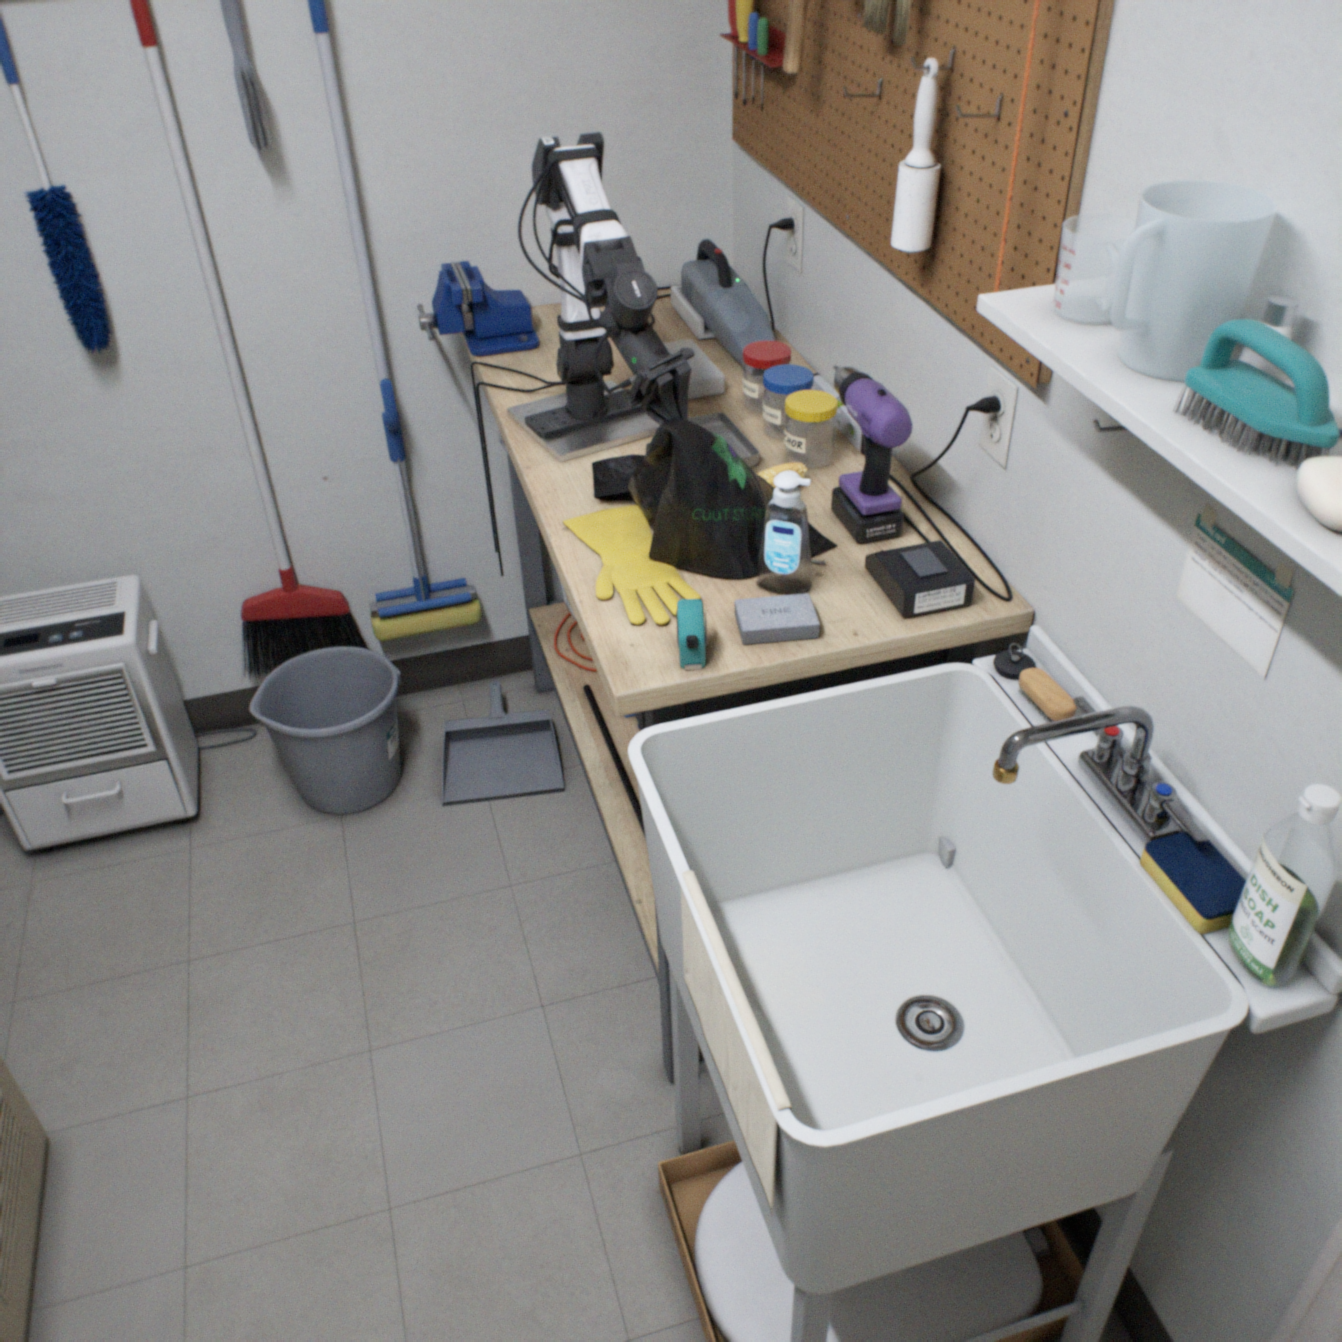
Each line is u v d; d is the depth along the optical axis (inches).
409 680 116.31
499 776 107.69
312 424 99.31
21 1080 84.81
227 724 113.26
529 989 90.04
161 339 92.15
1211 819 52.92
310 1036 87.20
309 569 106.70
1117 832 54.33
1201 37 45.43
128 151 84.42
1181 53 46.60
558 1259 74.44
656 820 55.41
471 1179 78.56
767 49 80.22
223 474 99.56
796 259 87.56
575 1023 87.66
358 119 87.42
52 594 96.39
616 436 79.73
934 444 72.84
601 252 66.84
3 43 76.76
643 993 89.59
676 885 55.45
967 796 66.63
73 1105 83.22
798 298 89.21
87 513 98.17
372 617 108.17
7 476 94.68
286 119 86.10
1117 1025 55.85
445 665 116.51
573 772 108.13
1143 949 52.99
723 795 63.59
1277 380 40.93
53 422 93.36
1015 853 62.50
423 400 100.86
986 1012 62.12
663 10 89.10
